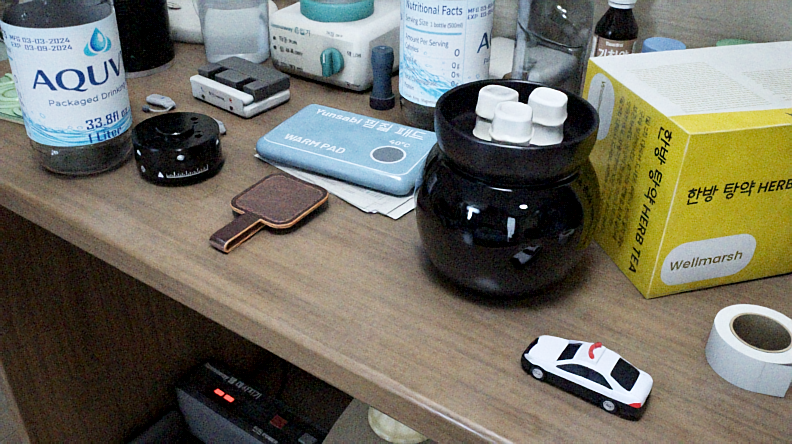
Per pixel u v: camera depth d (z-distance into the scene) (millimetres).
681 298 523
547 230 465
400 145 660
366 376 459
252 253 559
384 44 806
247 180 650
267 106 765
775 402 442
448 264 499
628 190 523
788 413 435
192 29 921
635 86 509
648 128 491
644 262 516
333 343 478
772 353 441
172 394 1278
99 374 1120
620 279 540
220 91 756
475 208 466
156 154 618
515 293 500
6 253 922
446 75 682
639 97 496
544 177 458
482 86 528
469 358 469
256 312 503
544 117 485
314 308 507
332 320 497
